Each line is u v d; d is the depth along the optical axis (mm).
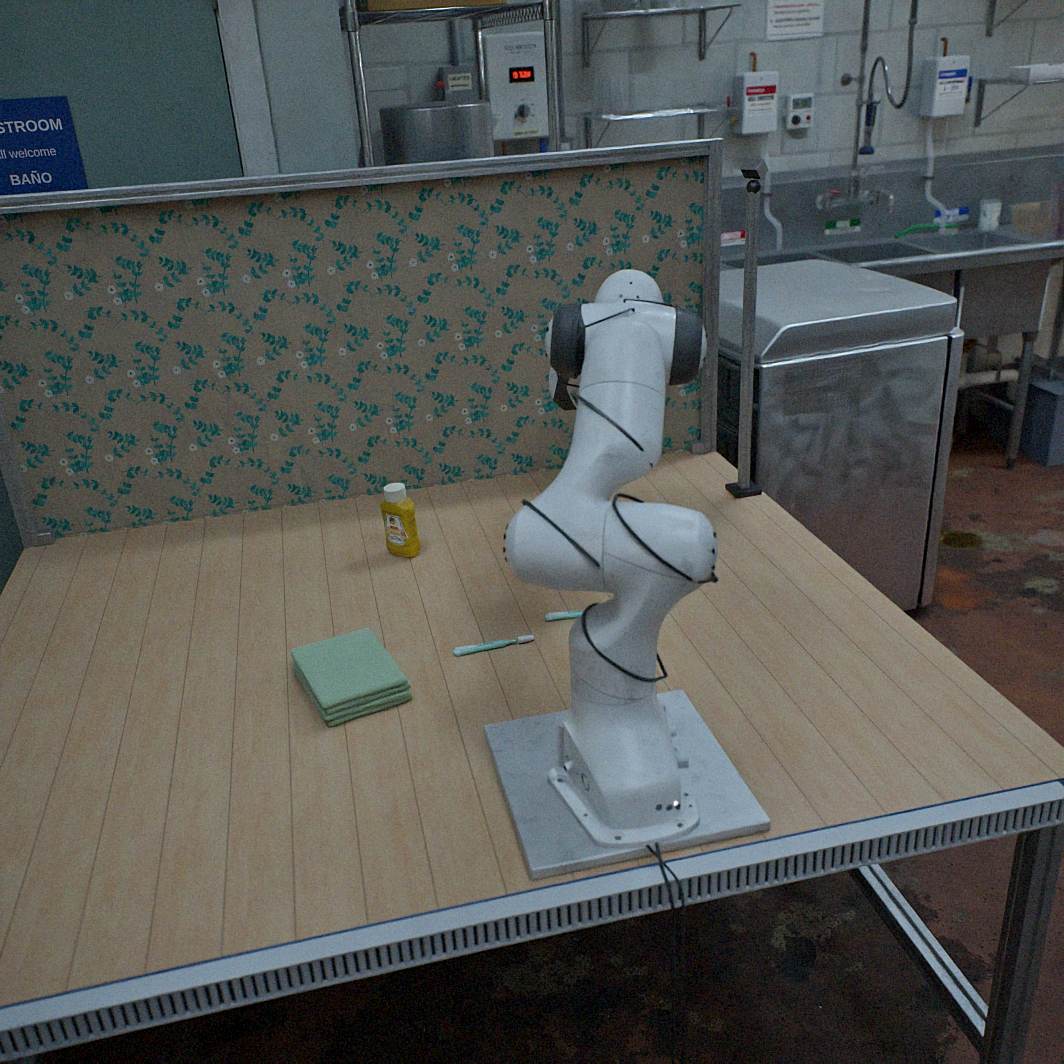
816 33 3884
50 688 1706
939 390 2887
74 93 2019
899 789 1358
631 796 1266
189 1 1999
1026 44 4082
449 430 2356
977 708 1508
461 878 1258
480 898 1227
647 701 1311
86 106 2032
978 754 1414
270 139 2112
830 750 1439
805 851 1270
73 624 1899
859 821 1313
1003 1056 1596
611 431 1247
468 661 1703
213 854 1323
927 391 2876
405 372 2279
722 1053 1880
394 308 2217
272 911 1228
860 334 2754
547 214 2210
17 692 1701
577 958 2091
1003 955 1543
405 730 1539
